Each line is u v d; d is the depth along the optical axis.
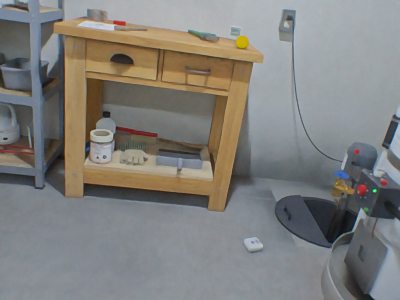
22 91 1.761
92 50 1.586
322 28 2.054
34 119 1.749
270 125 2.274
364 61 2.144
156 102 2.171
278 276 1.566
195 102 2.185
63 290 1.324
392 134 1.699
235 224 1.879
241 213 1.984
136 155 1.933
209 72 1.655
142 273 1.461
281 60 2.113
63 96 2.089
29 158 1.942
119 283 1.394
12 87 1.754
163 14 1.975
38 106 1.725
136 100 2.159
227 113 1.741
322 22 2.041
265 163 2.380
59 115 2.157
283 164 2.390
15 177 1.974
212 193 1.916
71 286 1.346
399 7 2.032
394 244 1.227
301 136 2.316
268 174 2.413
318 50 2.102
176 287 1.419
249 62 1.649
